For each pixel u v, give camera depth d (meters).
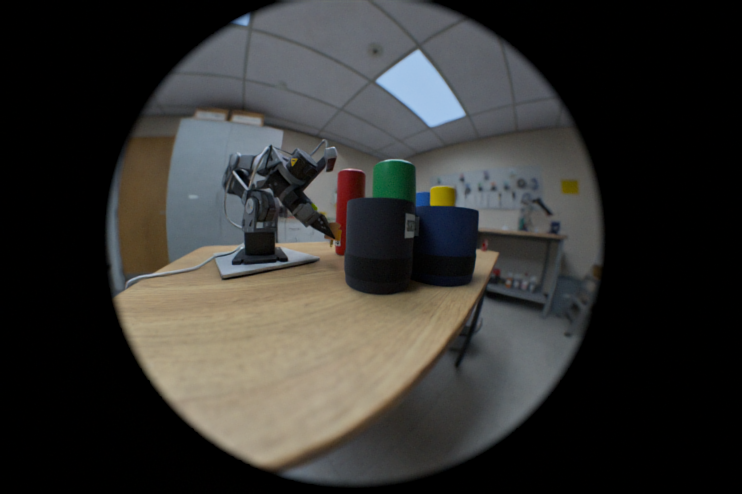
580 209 0.746
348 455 0.258
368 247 0.210
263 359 0.084
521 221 1.247
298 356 0.094
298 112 1.622
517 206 1.458
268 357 0.087
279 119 1.719
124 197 0.664
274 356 0.089
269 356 0.088
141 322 0.060
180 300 0.121
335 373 0.082
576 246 0.812
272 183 0.297
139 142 0.659
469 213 0.219
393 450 0.271
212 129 1.006
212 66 0.599
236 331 0.105
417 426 0.363
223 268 0.236
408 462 0.212
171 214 0.900
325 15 0.434
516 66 0.462
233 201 1.284
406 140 2.308
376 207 0.202
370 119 1.822
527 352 0.566
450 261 0.227
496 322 1.008
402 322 0.144
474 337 0.895
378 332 0.129
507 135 1.396
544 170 1.083
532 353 0.536
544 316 0.820
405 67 0.903
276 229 0.385
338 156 2.599
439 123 1.681
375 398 0.063
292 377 0.074
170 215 0.894
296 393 0.063
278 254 0.359
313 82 1.133
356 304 0.183
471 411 0.362
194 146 0.934
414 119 1.704
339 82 1.156
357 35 0.618
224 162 1.163
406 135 2.150
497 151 1.580
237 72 0.782
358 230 0.217
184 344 0.068
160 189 0.992
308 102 1.448
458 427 0.308
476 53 0.540
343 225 0.467
